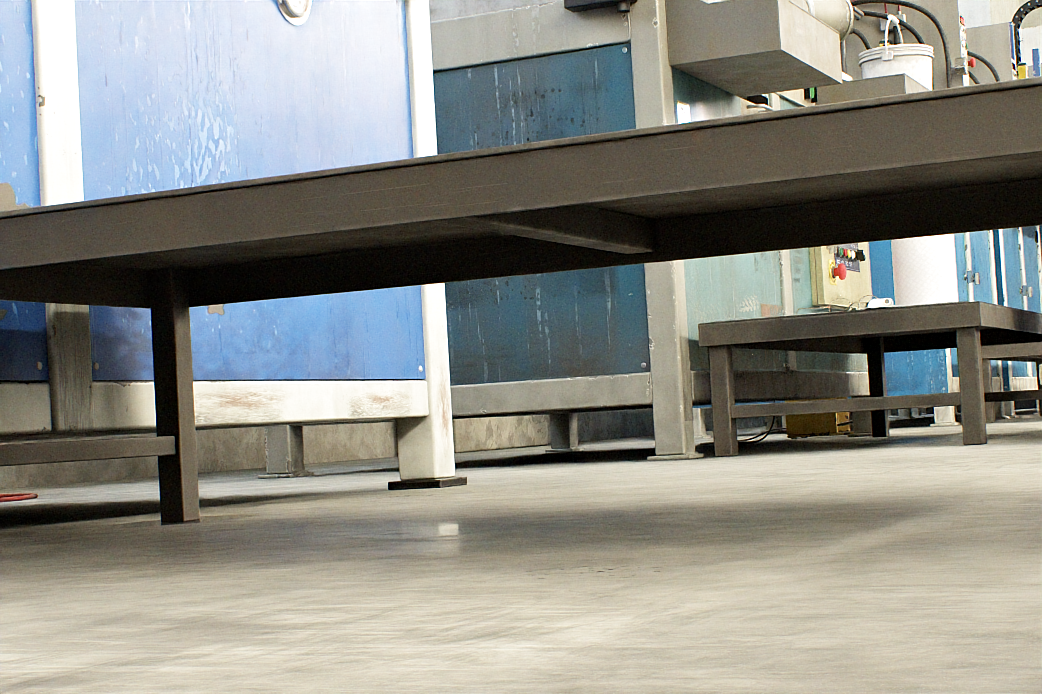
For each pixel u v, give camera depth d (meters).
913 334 4.425
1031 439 3.302
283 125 2.222
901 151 1.109
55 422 1.787
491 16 3.514
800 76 3.586
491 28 3.514
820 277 4.204
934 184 1.538
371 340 2.381
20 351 1.755
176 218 1.337
